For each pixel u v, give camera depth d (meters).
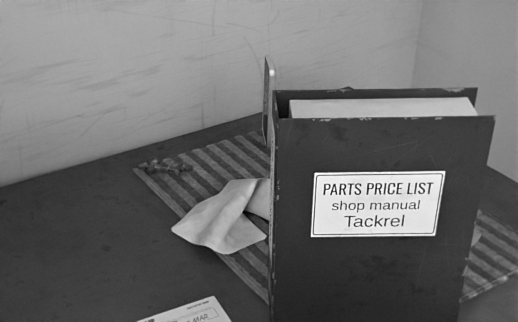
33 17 1.154
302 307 0.939
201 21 1.318
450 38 1.562
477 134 0.824
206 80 1.379
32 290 1.015
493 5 1.452
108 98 1.284
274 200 0.856
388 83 1.653
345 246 0.894
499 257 1.081
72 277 1.037
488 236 1.121
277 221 0.871
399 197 0.861
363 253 0.900
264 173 1.259
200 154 1.308
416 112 0.841
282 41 1.437
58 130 1.259
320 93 0.865
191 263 1.064
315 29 1.470
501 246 1.102
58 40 1.191
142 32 1.264
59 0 1.165
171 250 1.088
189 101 1.379
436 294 0.937
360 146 0.825
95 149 1.314
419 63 1.656
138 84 1.304
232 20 1.353
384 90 0.866
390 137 0.821
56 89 1.225
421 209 0.871
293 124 0.807
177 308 0.985
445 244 0.898
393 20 1.576
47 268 1.053
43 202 1.187
